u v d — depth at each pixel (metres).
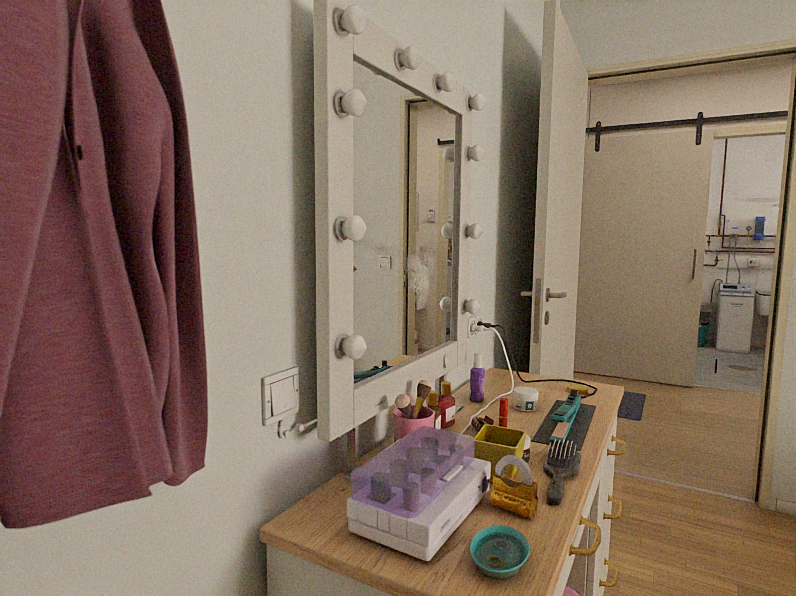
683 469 2.648
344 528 0.818
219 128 0.722
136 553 0.650
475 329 1.596
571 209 2.225
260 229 0.805
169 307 0.602
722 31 2.182
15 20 0.407
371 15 1.043
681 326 4.055
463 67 1.483
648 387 4.073
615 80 2.487
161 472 0.581
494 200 1.806
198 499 0.731
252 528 0.833
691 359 4.043
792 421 2.194
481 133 1.648
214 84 0.710
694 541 2.025
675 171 3.972
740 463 2.725
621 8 2.361
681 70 2.327
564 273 2.158
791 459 2.209
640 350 4.220
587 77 2.422
